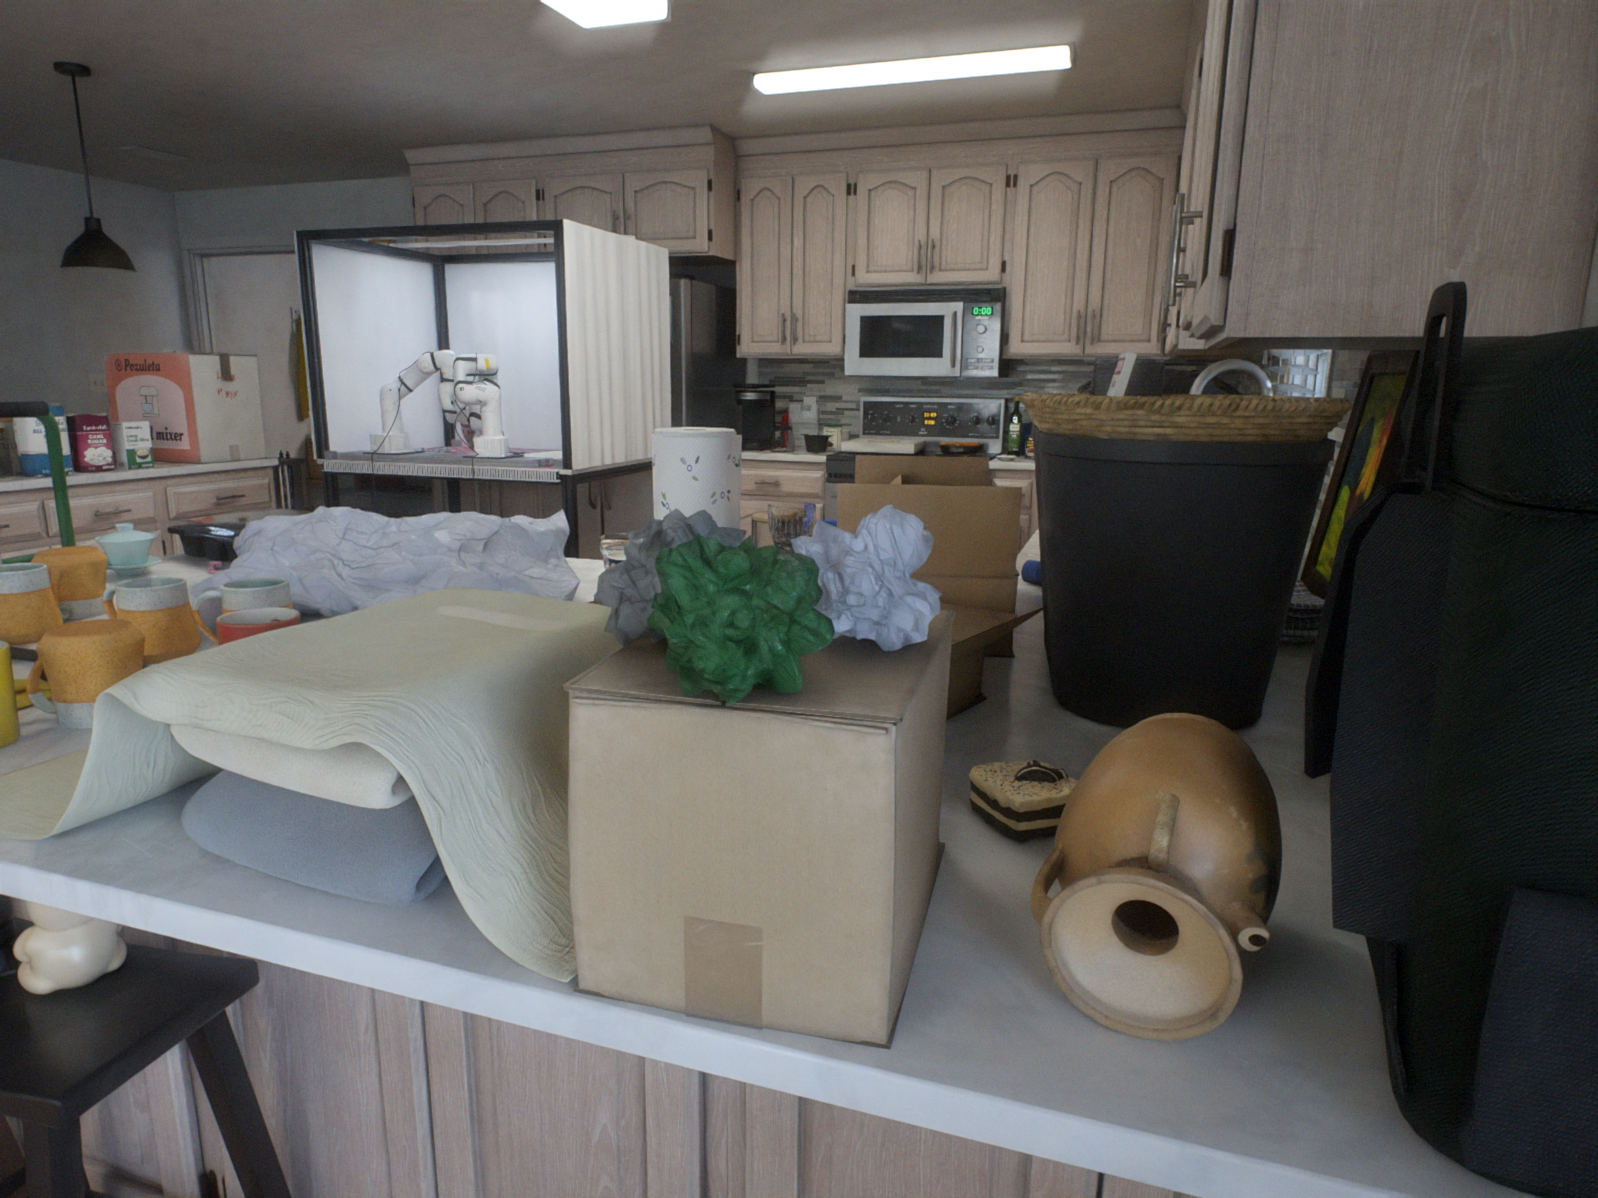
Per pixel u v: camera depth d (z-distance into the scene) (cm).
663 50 365.4
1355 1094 53.9
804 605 55.2
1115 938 60.1
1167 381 296.0
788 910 56.6
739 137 496.5
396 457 420.5
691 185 482.1
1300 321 105.7
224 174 604.0
